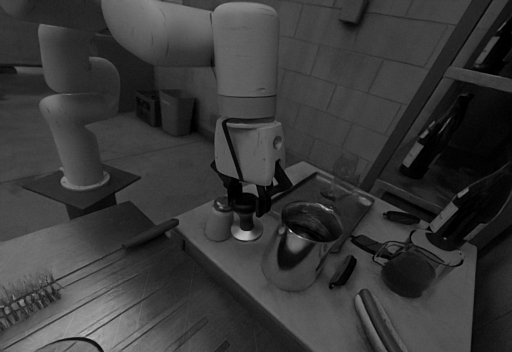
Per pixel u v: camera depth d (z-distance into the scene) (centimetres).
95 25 48.5
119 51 265.3
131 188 182.8
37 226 139.1
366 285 49.1
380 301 43.1
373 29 146.7
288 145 214.9
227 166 36.4
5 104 260.0
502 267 58.9
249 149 32.6
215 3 211.2
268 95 29.5
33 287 31.3
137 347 30.9
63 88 57.6
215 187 204.4
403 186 81.2
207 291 38.9
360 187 87.2
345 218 66.7
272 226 58.7
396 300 47.4
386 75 150.7
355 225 62.1
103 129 254.2
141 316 34.0
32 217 143.7
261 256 50.3
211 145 270.6
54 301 33.5
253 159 33.0
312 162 203.6
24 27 325.0
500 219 65.5
